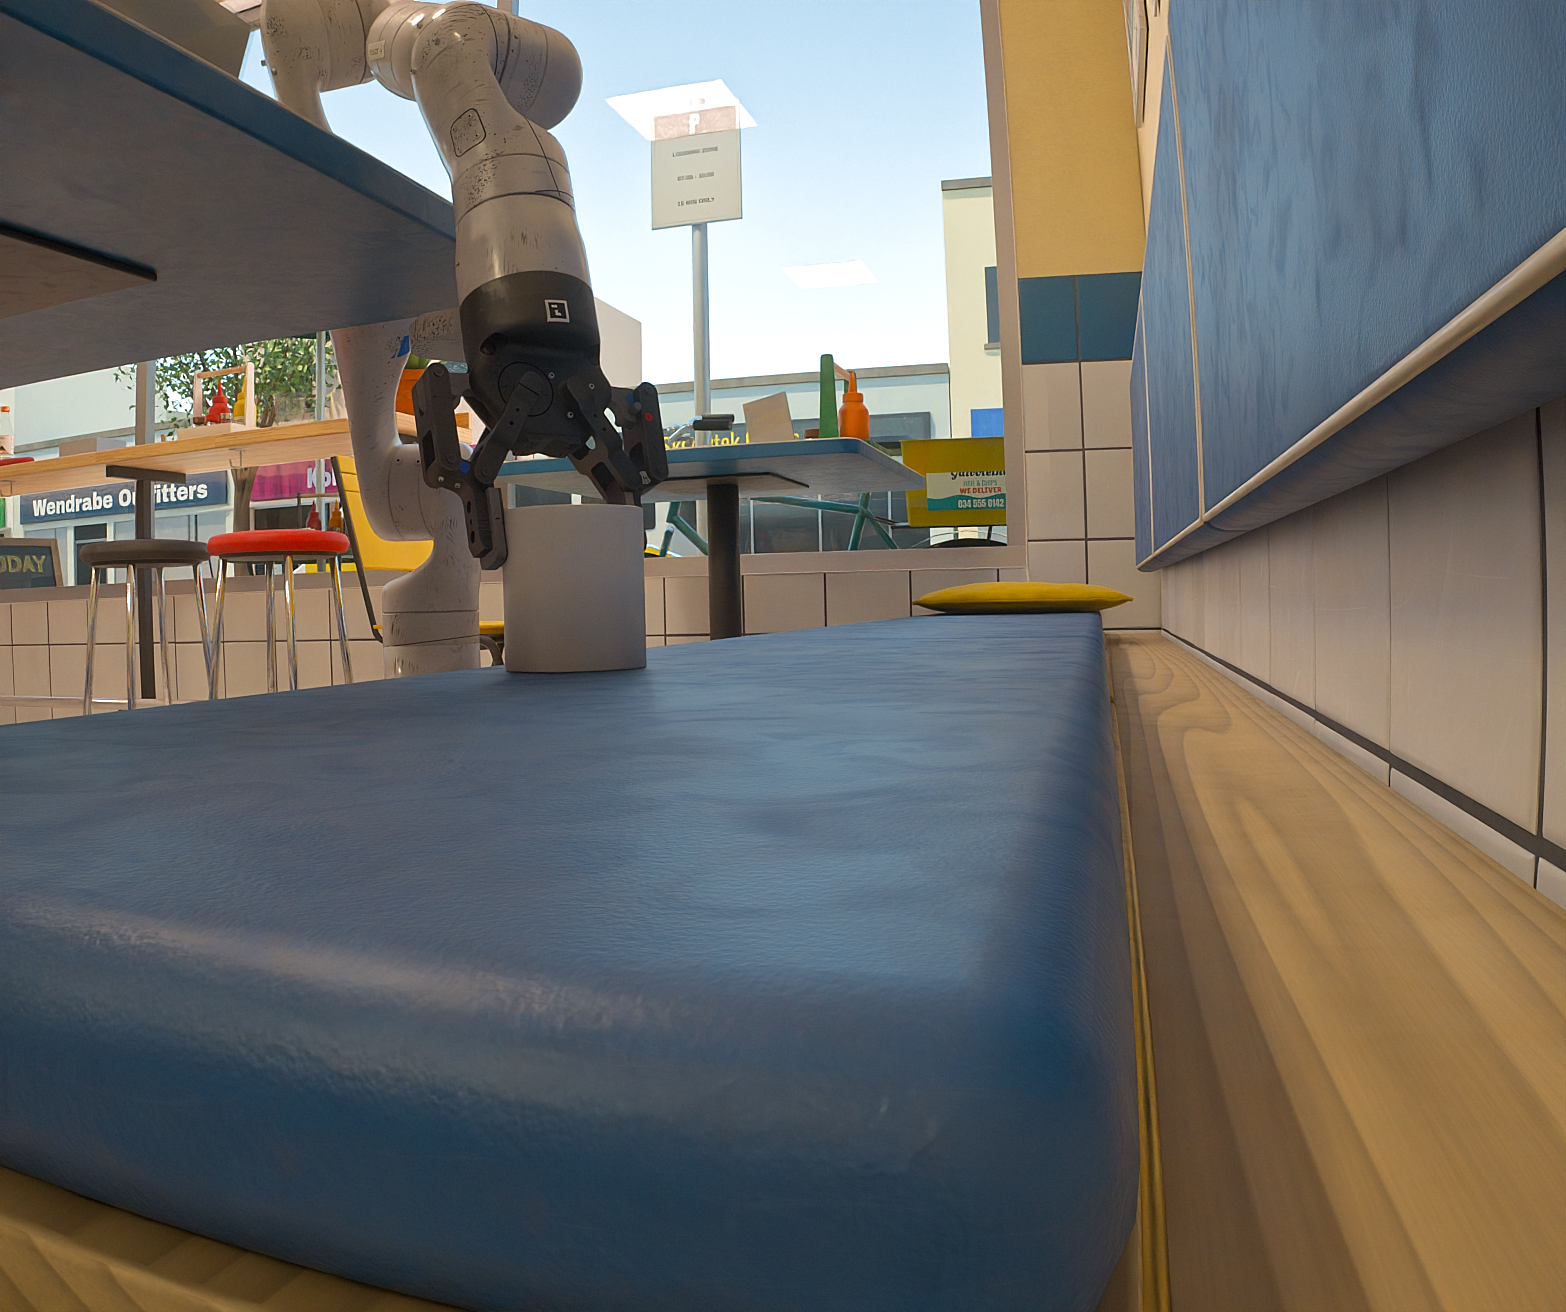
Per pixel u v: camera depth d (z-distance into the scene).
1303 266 0.391
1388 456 0.370
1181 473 1.052
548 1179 0.090
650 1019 0.095
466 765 0.235
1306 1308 0.121
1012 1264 0.081
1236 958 0.259
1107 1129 0.087
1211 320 0.719
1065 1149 0.083
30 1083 0.109
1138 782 0.519
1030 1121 0.083
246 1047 0.102
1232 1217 0.144
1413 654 0.460
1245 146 0.504
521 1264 0.092
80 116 0.468
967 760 0.227
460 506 1.047
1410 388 0.274
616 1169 0.089
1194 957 0.262
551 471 2.035
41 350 0.900
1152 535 1.648
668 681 0.479
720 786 0.203
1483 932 0.259
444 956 0.107
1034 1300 0.081
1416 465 0.446
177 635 3.335
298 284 0.785
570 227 0.618
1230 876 0.337
